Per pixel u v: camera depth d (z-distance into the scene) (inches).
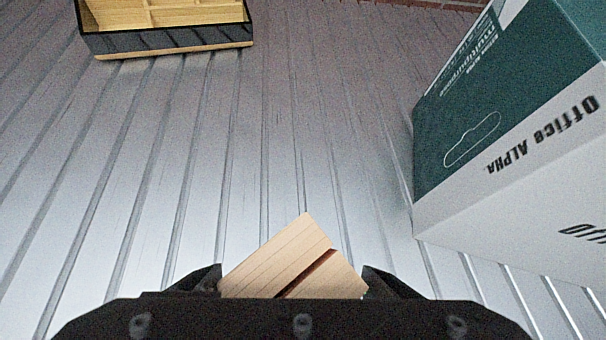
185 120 13.73
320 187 12.46
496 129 8.20
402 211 12.28
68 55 15.39
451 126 11.04
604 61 5.45
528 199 7.22
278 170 12.70
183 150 12.66
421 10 25.16
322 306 2.48
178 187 11.53
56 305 8.98
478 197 8.04
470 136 9.50
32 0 18.04
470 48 11.29
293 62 17.87
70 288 8.91
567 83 6.18
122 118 13.28
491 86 9.07
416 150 14.05
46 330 8.57
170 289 2.77
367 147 14.28
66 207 10.43
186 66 16.18
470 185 8.60
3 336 8.00
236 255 10.21
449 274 10.86
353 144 14.28
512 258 10.69
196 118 13.93
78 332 2.11
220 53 17.35
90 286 9.02
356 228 11.50
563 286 11.20
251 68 16.87
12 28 16.27
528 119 6.97
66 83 14.14
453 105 11.38
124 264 9.95
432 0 28.37
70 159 11.88
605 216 7.00
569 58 6.32
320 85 17.16
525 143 6.84
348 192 12.50
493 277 11.03
